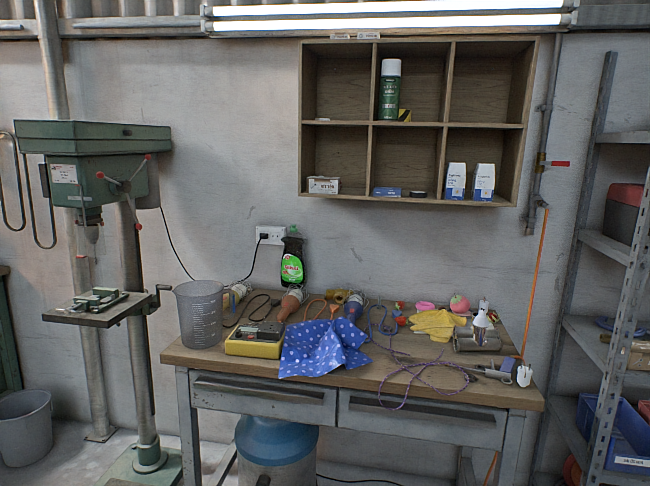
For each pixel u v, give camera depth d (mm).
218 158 1685
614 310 1554
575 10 1304
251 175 1678
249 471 1524
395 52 1386
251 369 1195
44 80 1738
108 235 1867
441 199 1348
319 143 1592
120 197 1443
